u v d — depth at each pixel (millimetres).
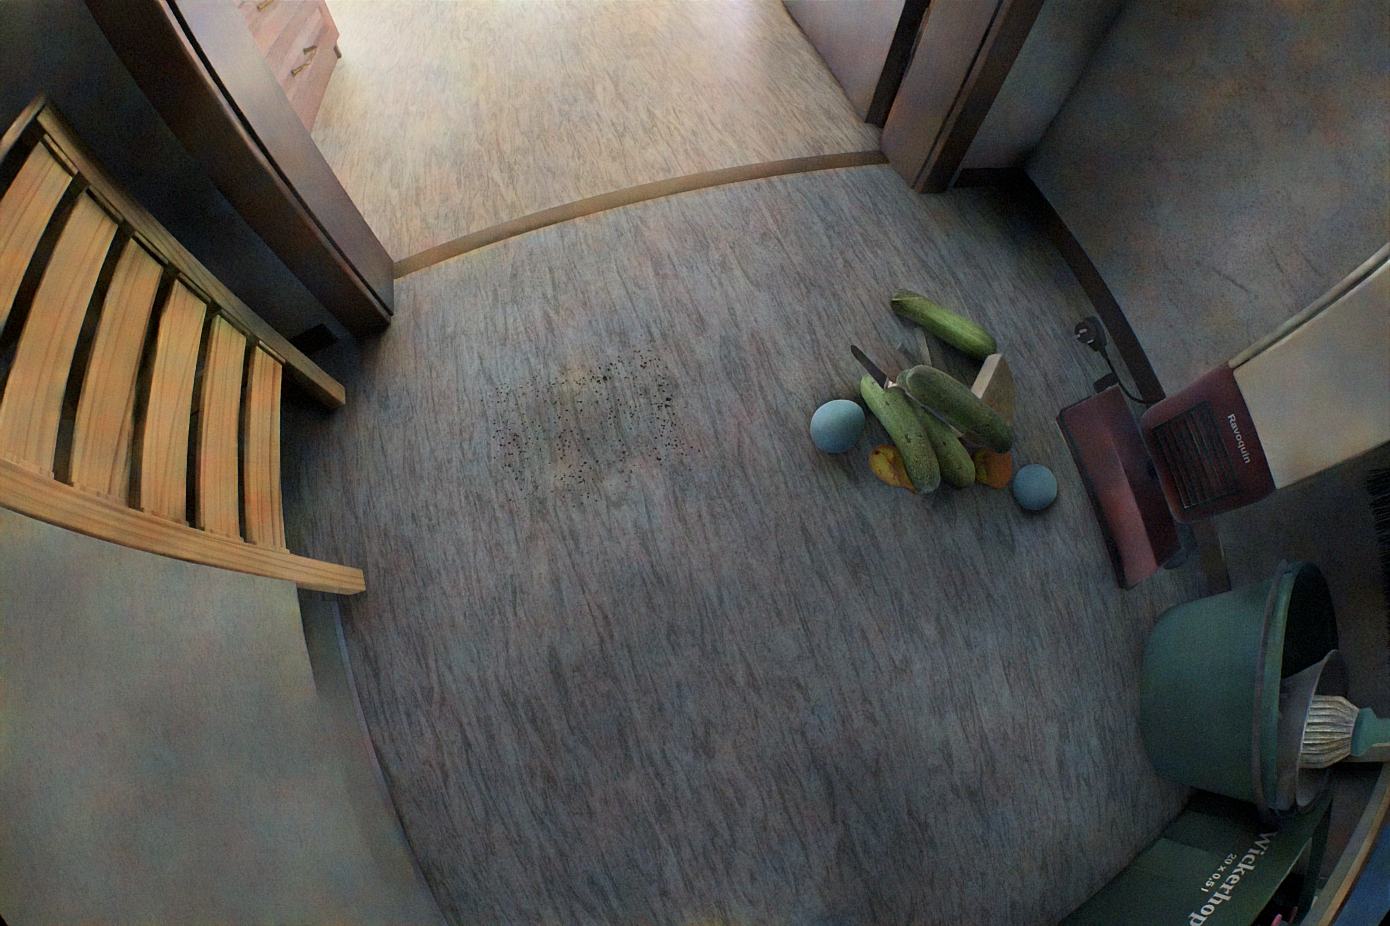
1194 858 303
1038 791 460
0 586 70
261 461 394
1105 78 471
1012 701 502
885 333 655
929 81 587
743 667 518
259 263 441
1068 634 528
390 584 529
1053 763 472
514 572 542
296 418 591
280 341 457
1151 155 465
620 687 507
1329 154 171
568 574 544
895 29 590
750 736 494
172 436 268
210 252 382
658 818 460
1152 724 452
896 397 569
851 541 565
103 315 191
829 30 798
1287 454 274
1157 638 500
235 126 272
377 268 605
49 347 135
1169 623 492
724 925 413
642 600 538
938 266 700
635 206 713
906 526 572
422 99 827
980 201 760
